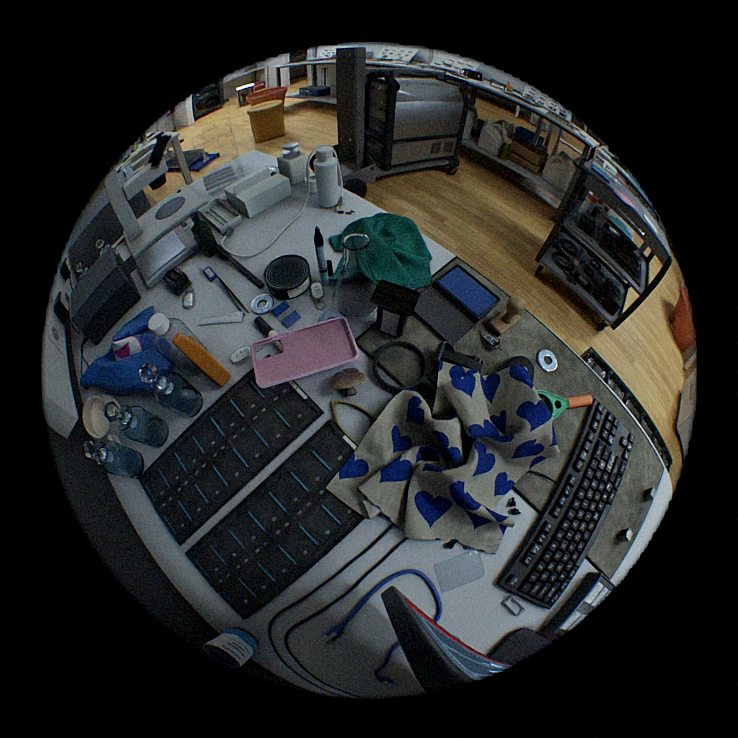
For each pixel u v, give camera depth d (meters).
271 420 0.440
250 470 0.407
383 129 1.484
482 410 0.403
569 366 0.486
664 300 1.605
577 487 0.388
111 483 0.382
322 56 1.943
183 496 0.385
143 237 0.595
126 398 0.446
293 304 0.526
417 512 0.375
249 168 0.735
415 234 0.594
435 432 0.383
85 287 0.412
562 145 2.737
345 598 0.341
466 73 1.255
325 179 0.560
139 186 0.484
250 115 1.918
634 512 0.366
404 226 0.597
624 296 1.348
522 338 0.506
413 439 0.433
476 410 0.395
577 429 0.439
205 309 0.522
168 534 0.360
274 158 0.756
